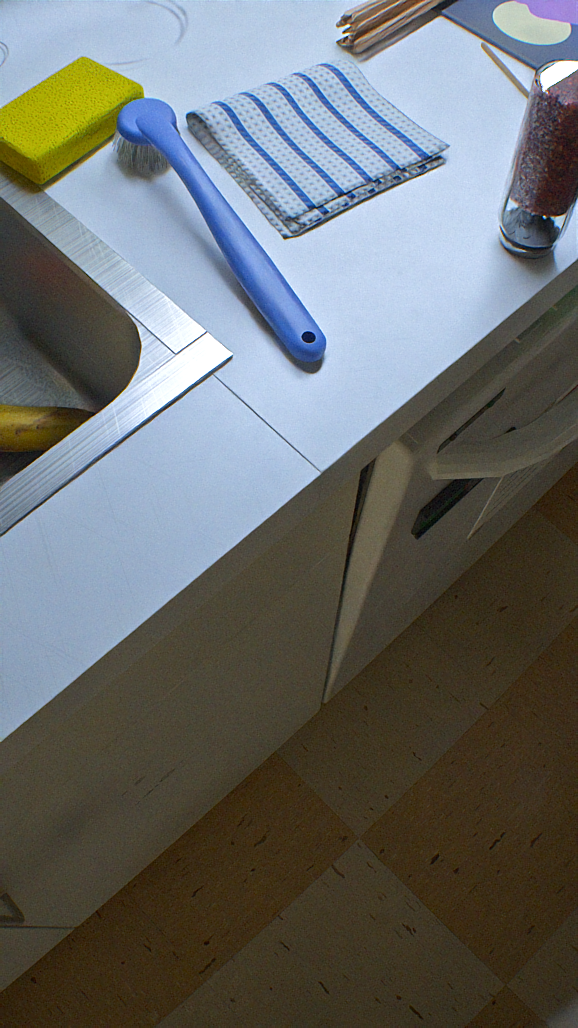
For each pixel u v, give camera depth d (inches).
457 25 26.97
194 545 18.88
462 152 24.15
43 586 18.49
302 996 46.11
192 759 34.36
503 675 54.13
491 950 47.01
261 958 47.05
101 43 26.62
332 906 48.29
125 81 24.04
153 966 46.85
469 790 51.08
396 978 46.47
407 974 46.55
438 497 27.74
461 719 52.97
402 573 34.55
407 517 27.03
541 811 50.43
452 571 47.26
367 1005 45.84
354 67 25.07
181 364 20.78
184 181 21.93
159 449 19.91
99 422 20.10
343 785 51.33
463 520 36.39
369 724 52.92
